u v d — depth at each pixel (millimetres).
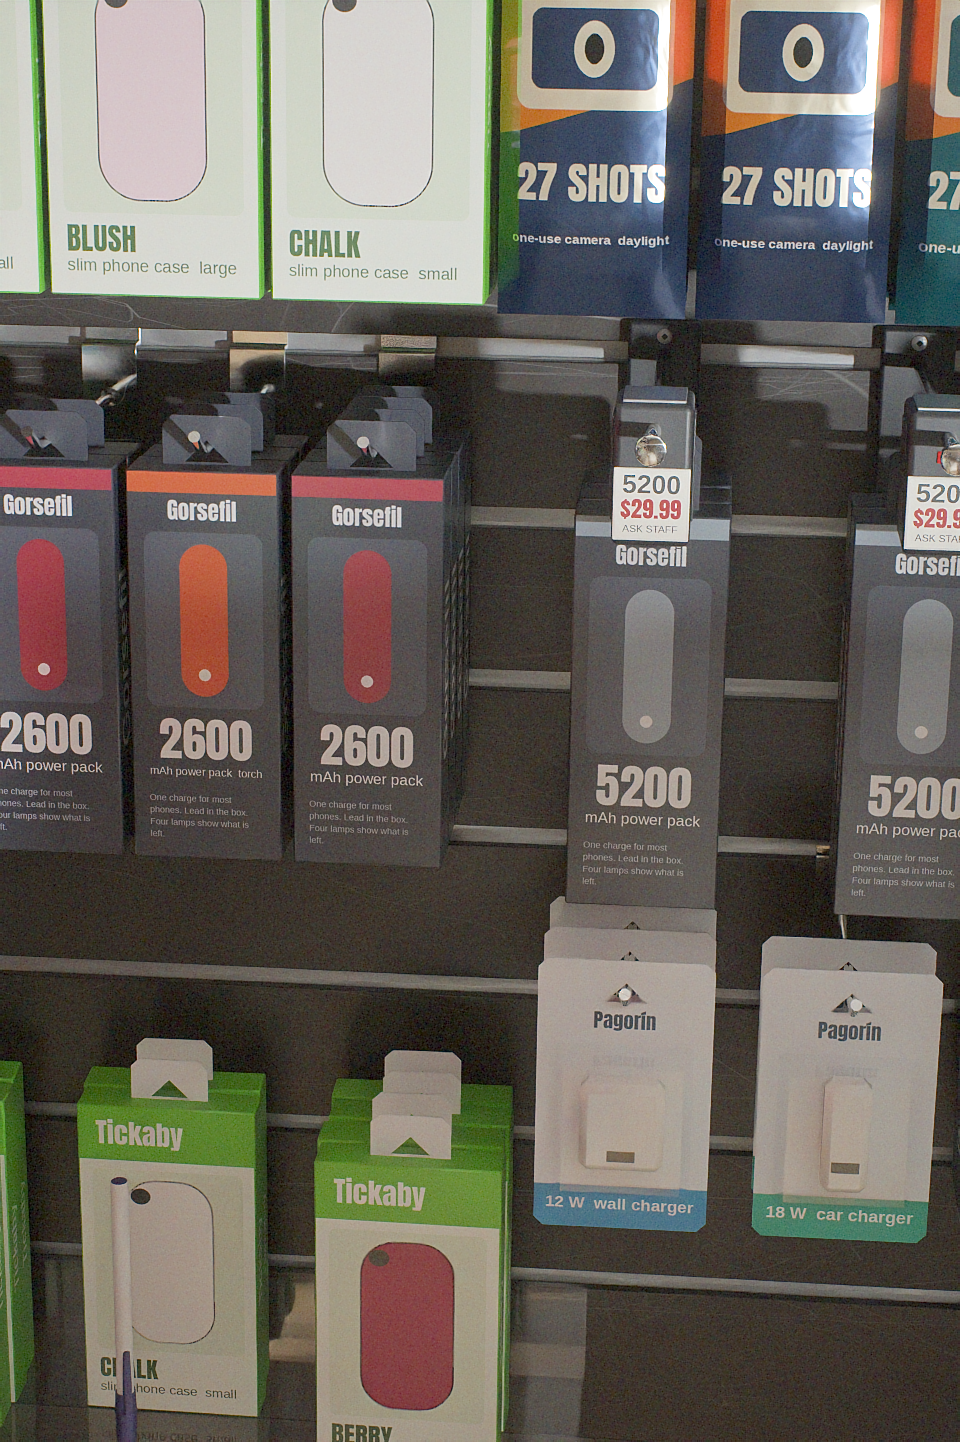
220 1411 1305
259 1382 1301
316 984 1309
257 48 1041
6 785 1137
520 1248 1334
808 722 1243
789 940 1183
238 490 1091
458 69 1037
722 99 1032
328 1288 1229
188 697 1119
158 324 1216
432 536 1090
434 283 1062
